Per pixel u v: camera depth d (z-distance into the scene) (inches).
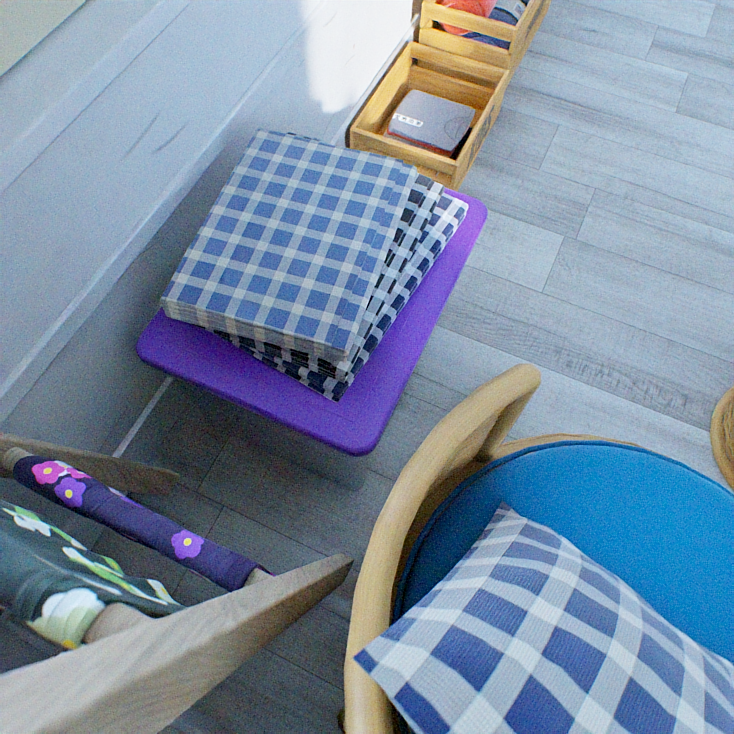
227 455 44.02
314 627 38.73
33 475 24.52
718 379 47.01
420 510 28.16
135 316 35.73
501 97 57.74
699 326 49.22
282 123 43.26
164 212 33.52
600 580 17.63
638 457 26.77
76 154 26.53
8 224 24.65
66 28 25.21
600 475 26.06
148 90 29.14
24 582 12.46
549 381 46.87
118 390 37.20
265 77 37.76
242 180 32.34
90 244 29.66
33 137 22.74
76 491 24.25
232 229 30.79
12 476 26.17
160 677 10.06
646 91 62.27
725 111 60.93
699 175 56.89
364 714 13.00
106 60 24.53
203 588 39.80
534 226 53.98
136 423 40.55
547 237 53.41
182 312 29.46
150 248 34.42
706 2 69.27
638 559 24.24
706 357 47.90
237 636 14.61
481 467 29.13
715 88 62.52
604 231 53.74
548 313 49.75
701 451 44.29
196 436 44.69
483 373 47.18
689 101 61.59
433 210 34.05
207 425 45.10
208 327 29.76
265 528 41.61
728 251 52.77
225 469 43.54
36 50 24.55
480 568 17.43
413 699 12.44
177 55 30.07
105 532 41.45
